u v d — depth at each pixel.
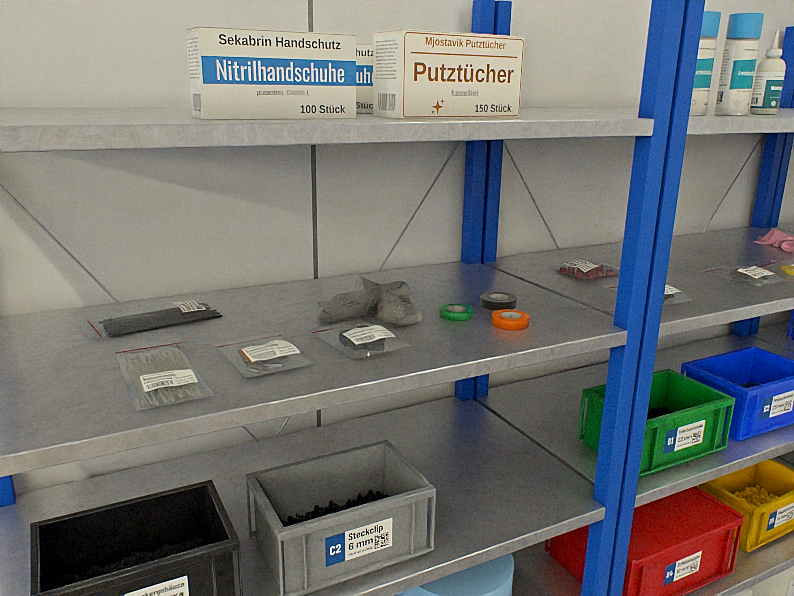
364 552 1.206
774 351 2.304
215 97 0.915
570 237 2.013
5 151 0.753
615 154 2.006
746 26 1.343
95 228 1.399
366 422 1.774
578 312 1.413
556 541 1.848
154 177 1.426
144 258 1.461
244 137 0.870
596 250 1.961
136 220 1.432
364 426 1.753
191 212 1.481
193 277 1.522
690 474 1.557
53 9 1.263
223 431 1.660
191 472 1.534
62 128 0.772
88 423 0.922
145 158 1.407
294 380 1.066
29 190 1.325
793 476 2.045
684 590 1.733
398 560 1.235
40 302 1.389
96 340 1.219
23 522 1.351
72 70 1.304
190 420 0.942
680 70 1.189
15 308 1.371
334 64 0.985
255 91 0.939
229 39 0.904
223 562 1.088
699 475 1.559
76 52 1.299
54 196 1.348
